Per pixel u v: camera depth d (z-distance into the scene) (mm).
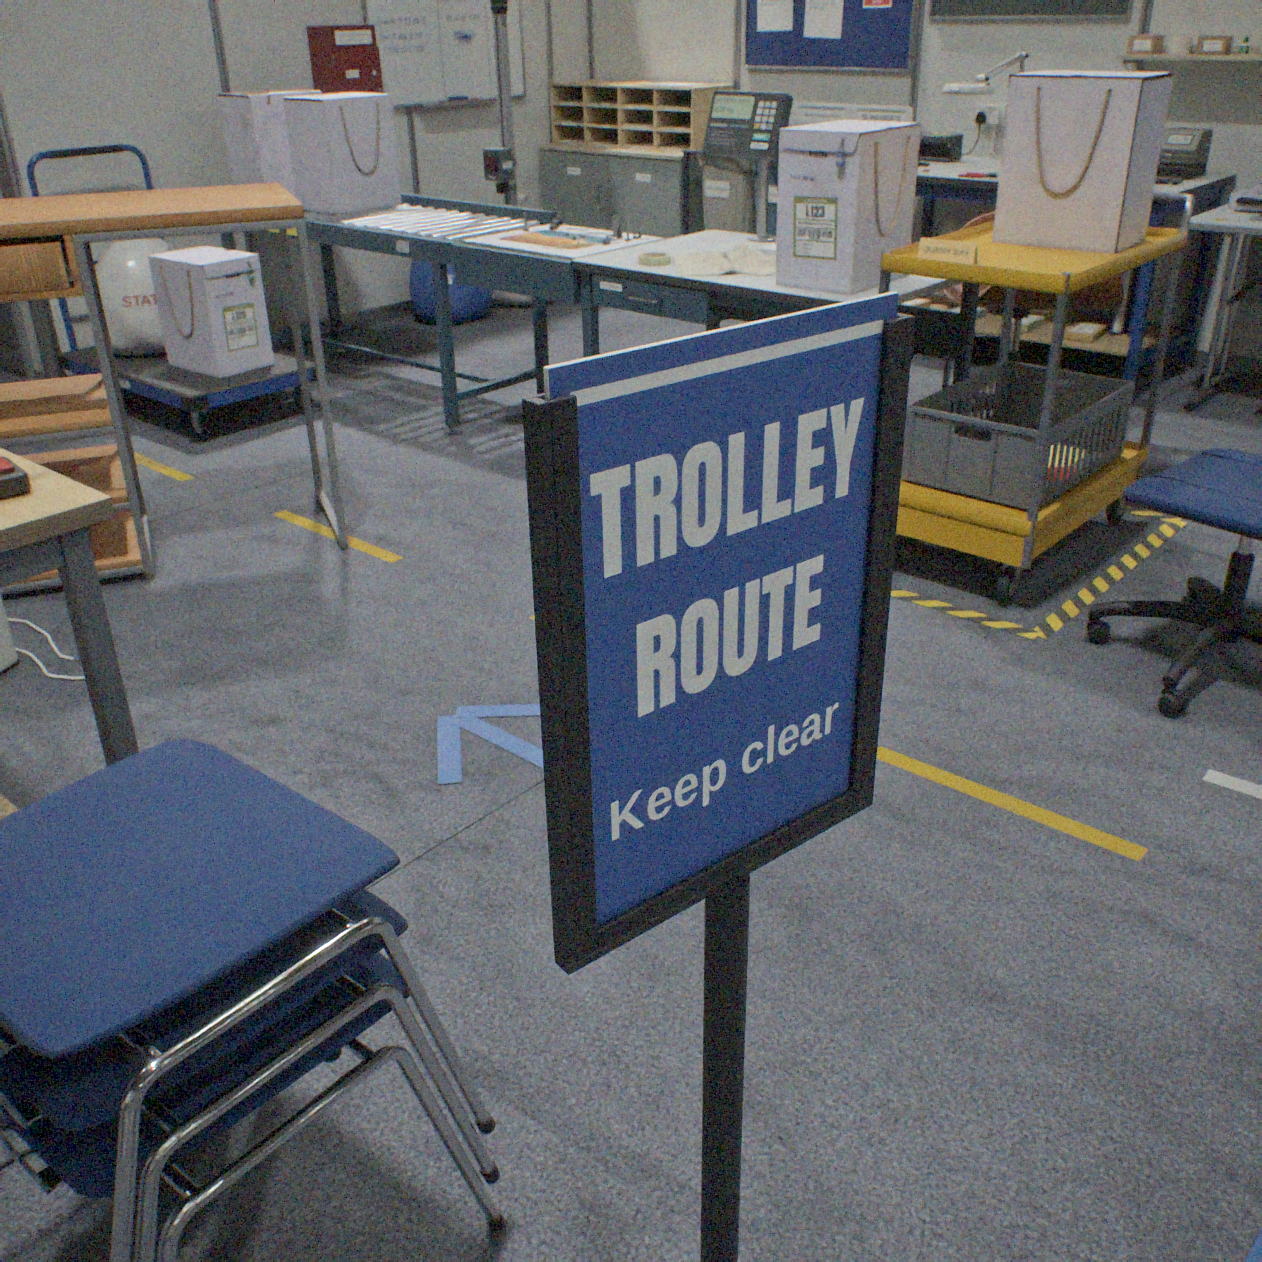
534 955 2096
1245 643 3074
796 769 681
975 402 3657
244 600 3374
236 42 5374
